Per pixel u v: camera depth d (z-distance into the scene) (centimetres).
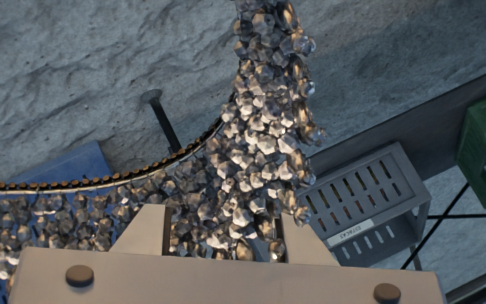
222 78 226.8
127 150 236.0
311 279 21.4
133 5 187.1
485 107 223.3
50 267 20.8
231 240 27.1
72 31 185.4
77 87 202.7
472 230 452.7
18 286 20.2
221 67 222.3
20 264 20.9
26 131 208.2
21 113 201.4
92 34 189.2
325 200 227.2
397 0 232.0
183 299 20.4
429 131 228.6
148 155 243.1
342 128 282.7
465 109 227.0
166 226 26.7
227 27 209.0
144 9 189.9
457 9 250.2
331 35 232.4
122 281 20.7
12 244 29.4
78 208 30.1
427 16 246.1
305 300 20.8
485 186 237.2
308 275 21.5
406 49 257.0
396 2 232.6
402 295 21.3
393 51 254.6
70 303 19.9
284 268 21.6
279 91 24.3
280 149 25.2
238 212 26.5
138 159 242.6
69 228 29.4
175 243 28.1
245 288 20.9
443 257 472.0
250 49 24.5
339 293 21.1
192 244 28.6
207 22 203.8
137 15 190.5
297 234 26.6
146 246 25.2
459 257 487.5
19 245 30.0
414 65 267.8
